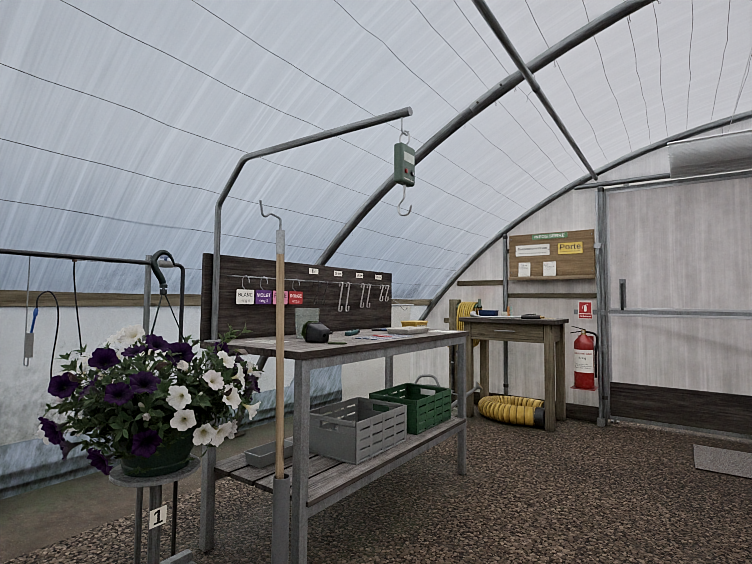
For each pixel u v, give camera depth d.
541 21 1.829
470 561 1.658
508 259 4.120
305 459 1.448
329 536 1.824
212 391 1.213
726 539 1.832
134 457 1.118
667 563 1.658
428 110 2.132
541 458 2.768
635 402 3.509
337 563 1.637
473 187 3.080
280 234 1.435
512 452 2.874
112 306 2.018
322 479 1.624
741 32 2.191
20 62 1.177
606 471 2.564
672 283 3.410
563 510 2.075
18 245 1.571
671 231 3.431
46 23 1.135
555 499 2.190
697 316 3.307
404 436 2.078
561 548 1.752
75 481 2.351
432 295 4.452
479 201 3.335
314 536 1.823
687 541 1.814
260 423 3.430
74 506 2.068
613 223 3.669
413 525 1.921
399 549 1.734
